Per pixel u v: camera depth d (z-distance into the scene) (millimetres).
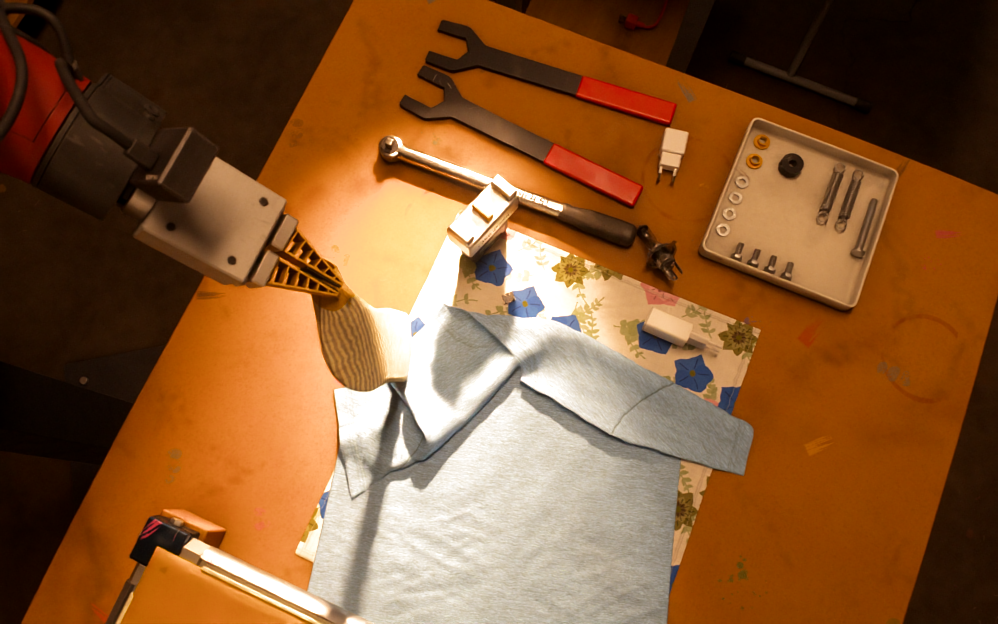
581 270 992
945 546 1725
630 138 1036
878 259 991
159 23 2075
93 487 934
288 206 1019
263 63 2041
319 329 668
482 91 1056
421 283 991
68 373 1834
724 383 954
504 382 945
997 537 1727
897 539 908
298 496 929
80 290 1897
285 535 918
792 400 949
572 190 1020
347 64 1068
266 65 2039
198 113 2008
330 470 936
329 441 944
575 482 925
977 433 1785
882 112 1984
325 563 907
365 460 929
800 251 992
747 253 992
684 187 1018
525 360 945
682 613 892
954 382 951
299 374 965
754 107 1045
